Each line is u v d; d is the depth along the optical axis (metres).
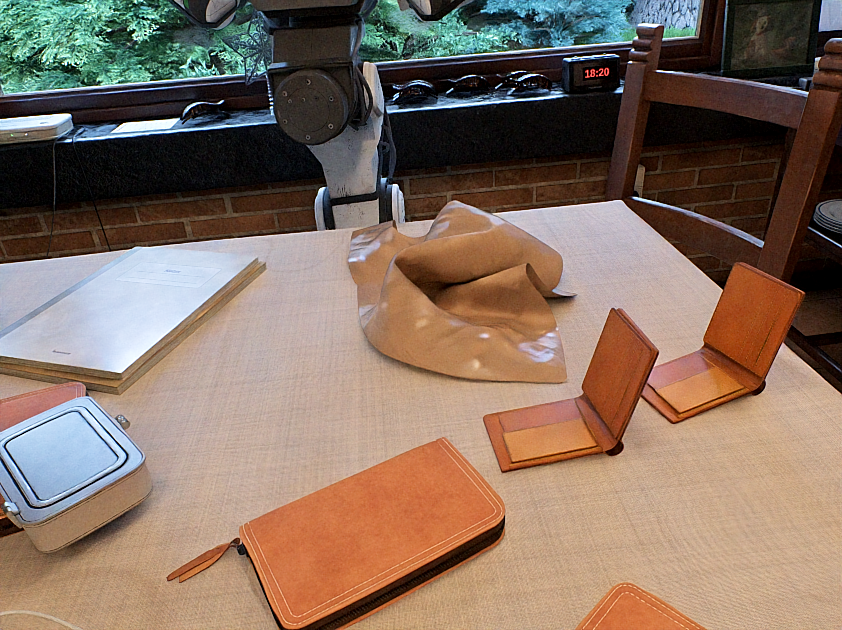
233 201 1.798
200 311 0.712
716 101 1.172
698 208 1.986
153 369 0.637
